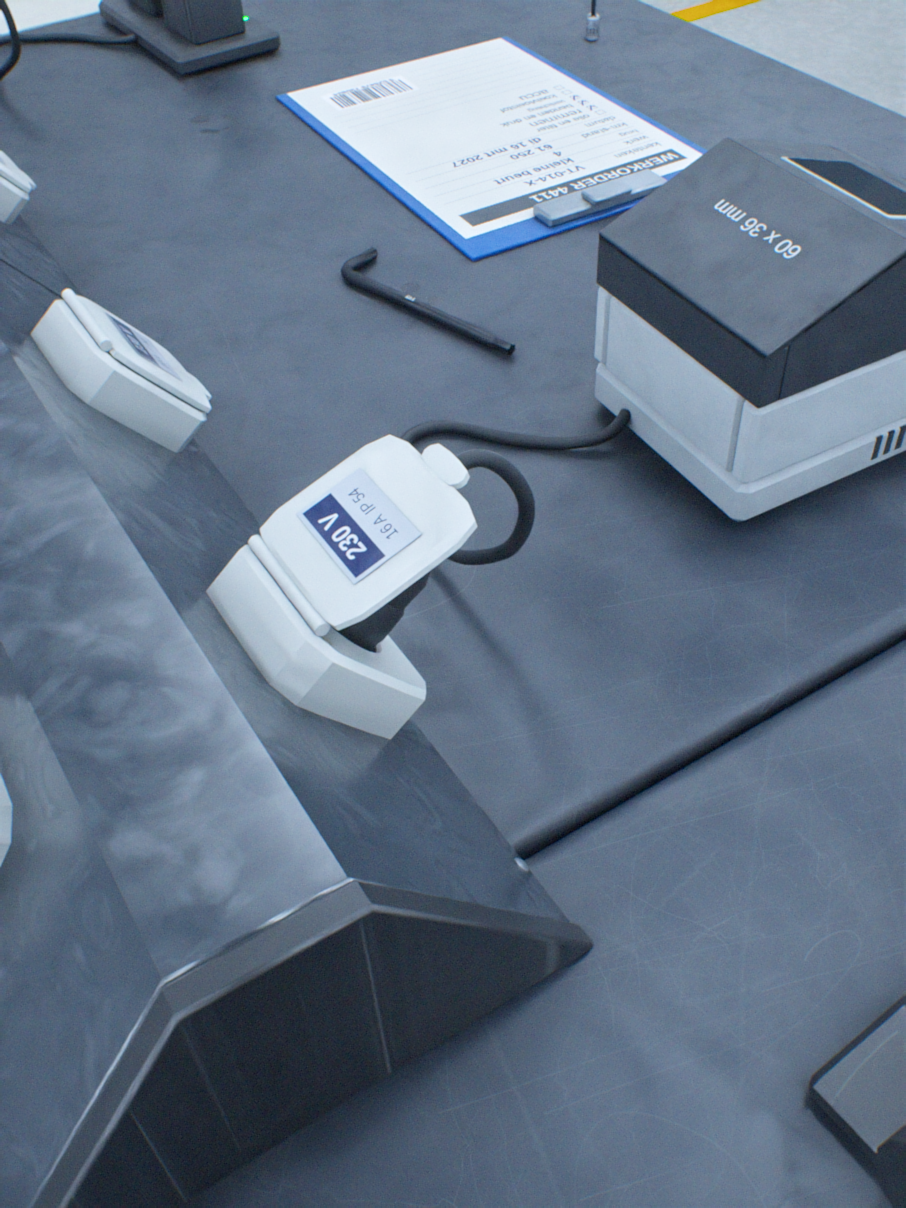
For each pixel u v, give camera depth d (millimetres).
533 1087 388
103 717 372
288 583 422
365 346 706
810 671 514
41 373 533
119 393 551
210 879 329
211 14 1007
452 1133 379
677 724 493
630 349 596
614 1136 376
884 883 436
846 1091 372
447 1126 380
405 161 874
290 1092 358
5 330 550
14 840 374
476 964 375
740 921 428
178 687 380
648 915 431
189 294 757
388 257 780
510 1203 363
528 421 646
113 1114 313
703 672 513
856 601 540
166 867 332
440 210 817
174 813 345
